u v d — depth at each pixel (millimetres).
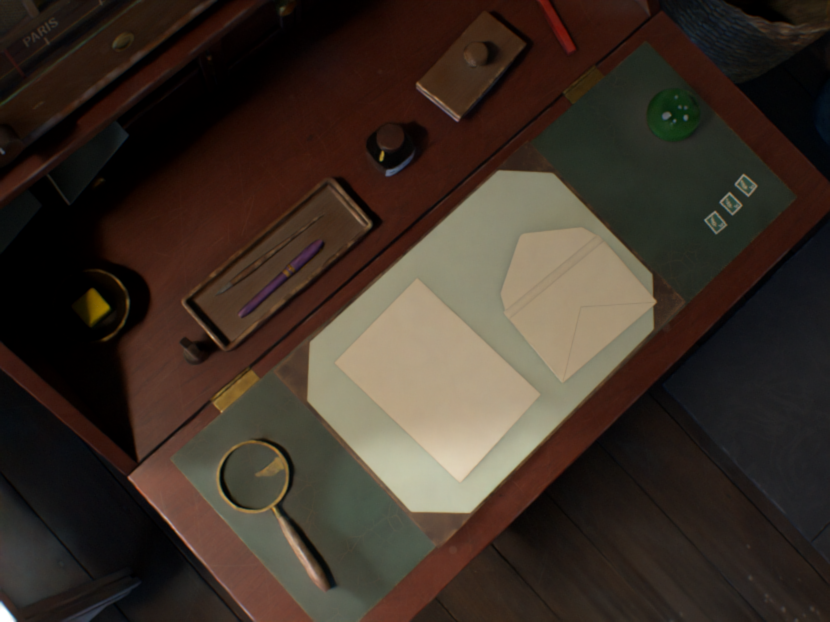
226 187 1195
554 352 1189
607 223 1232
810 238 2067
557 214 1227
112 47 851
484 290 1199
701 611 1907
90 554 1817
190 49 927
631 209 1241
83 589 1442
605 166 1248
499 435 1166
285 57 1234
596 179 1244
